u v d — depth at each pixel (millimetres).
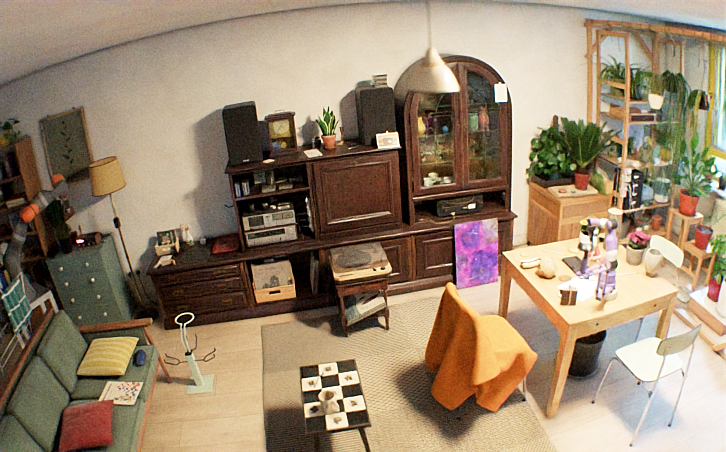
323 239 3930
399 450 2606
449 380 2665
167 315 3858
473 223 4018
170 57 3455
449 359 2622
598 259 2891
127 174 3775
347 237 3955
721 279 3219
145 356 2838
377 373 3265
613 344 3226
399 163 4065
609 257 2435
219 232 4179
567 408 2733
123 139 3642
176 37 3396
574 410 2705
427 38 3816
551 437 2538
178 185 3922
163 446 2658
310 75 3773
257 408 3006
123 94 3483
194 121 3728
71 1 887
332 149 3775
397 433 2734
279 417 2916
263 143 3934
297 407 2998
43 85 3241
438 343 2849
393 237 3984
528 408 2788
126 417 2349
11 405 1850
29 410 1965
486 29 3864
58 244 3646
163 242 3963
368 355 3456
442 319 2768
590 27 3869
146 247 4086
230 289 3869
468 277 4161
